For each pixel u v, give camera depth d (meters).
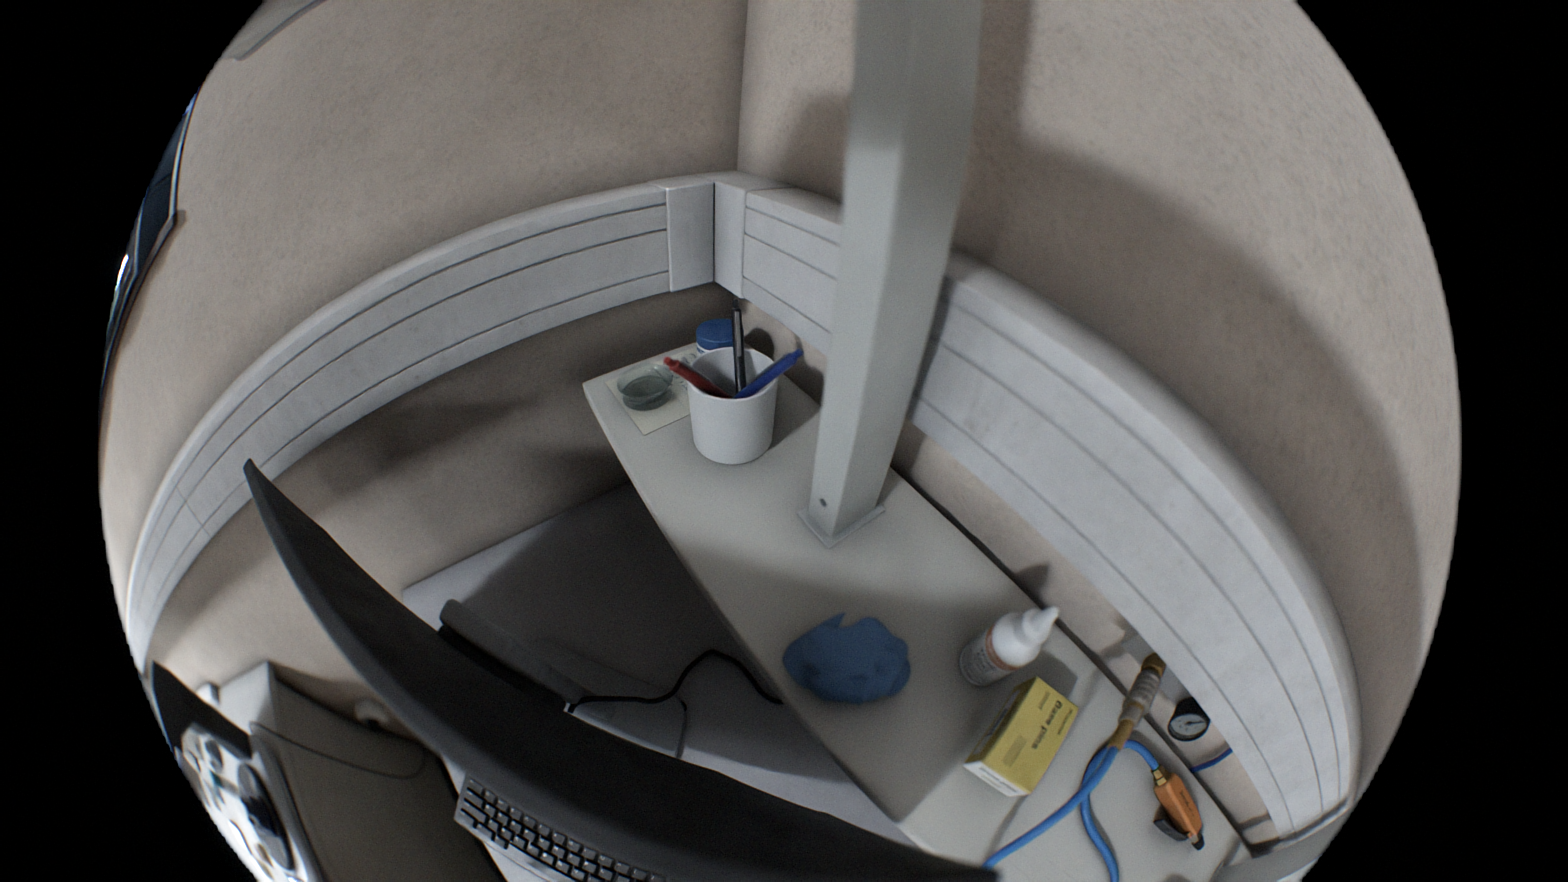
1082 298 0.202
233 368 0.117
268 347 0.158
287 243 0.129
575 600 0.490
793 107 0.311
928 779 0.199
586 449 0.551
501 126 0.236
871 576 0.311
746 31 0.290
